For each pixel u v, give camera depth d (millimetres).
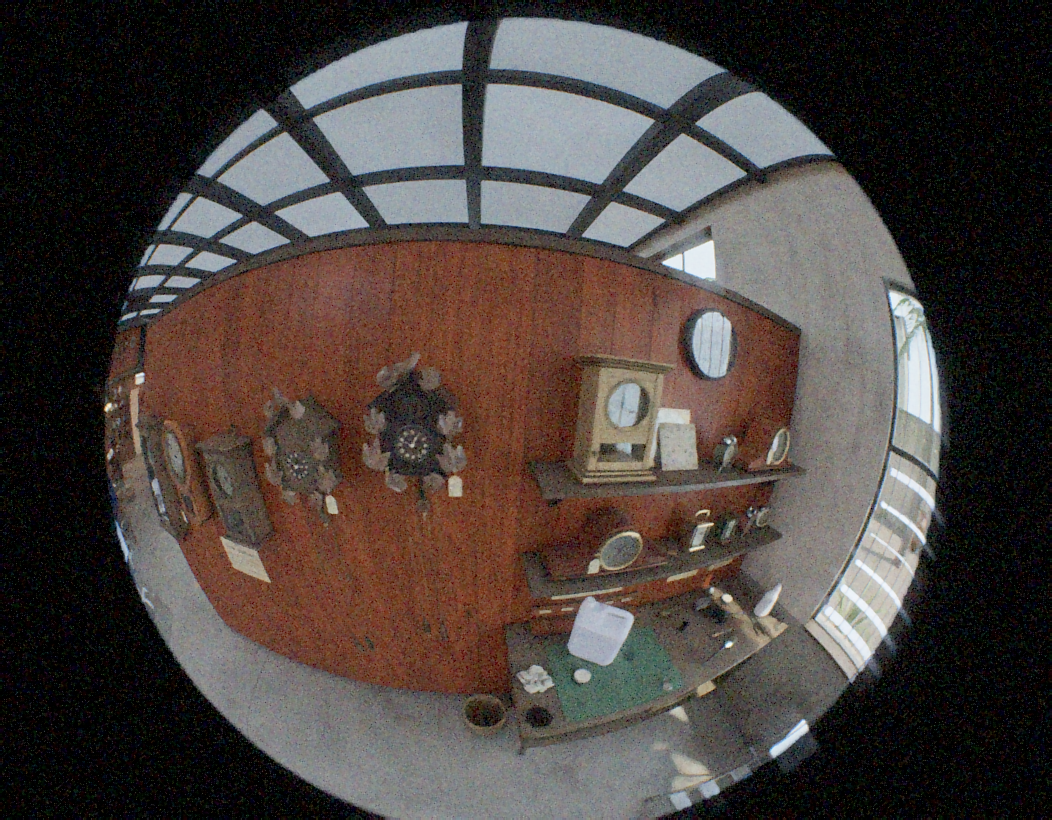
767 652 748
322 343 647
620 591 1041
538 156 1225
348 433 723
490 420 775
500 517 858
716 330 786
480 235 633
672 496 944
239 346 585
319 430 601
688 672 664
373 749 571
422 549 851
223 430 634
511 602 967
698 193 1242
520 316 715
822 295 668
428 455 658
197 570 724
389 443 641
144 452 392
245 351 595
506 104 720
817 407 812
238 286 525
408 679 1069
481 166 1280
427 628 850
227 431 639
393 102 553
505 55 296
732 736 477
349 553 820
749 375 871
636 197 1515
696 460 835
